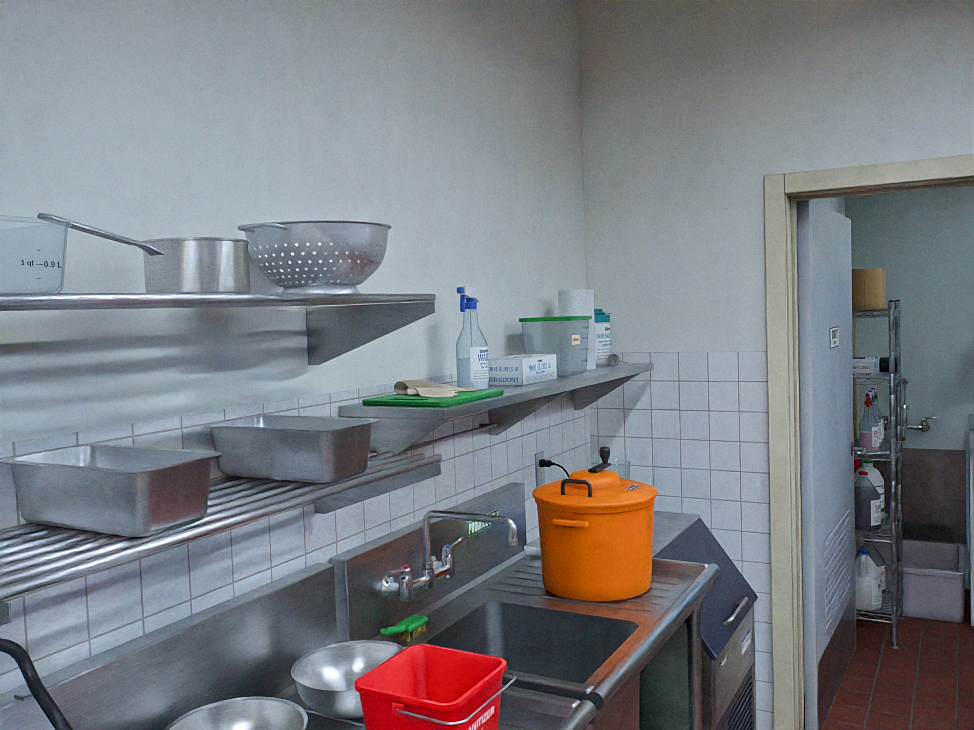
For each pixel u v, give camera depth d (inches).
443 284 98.21
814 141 118.06
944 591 175.55
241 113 70.82
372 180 86.50
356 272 65.54
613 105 131.38
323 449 60.47
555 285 125.19
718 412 126.64
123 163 60.84
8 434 53.41
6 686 53.21
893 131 113.37
